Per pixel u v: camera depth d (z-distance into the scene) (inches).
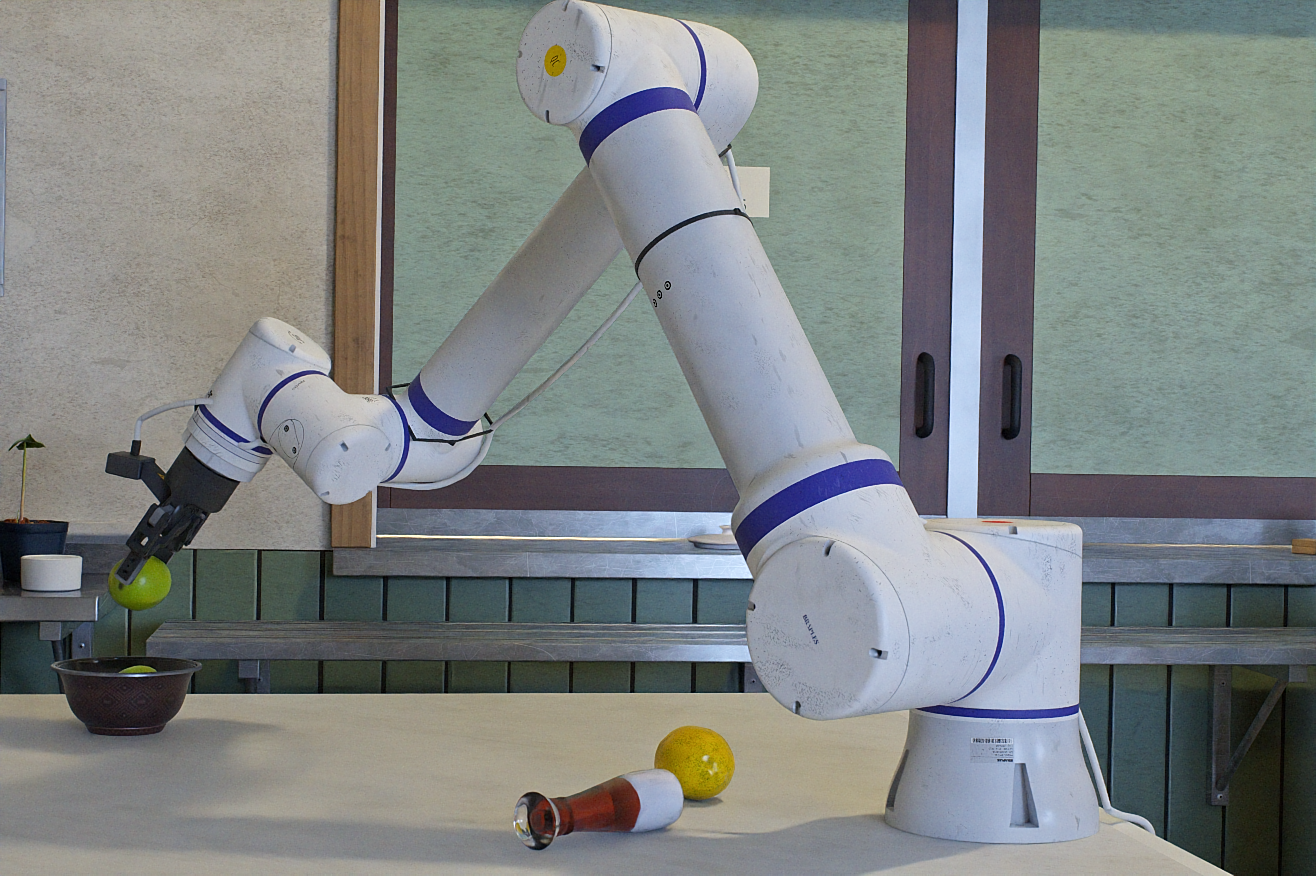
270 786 92.14
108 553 142.15
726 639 133.87
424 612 144.92
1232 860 151.51
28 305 141.91
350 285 143.56
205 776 94.21
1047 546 84.07
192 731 106.45
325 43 143.76
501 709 115.79
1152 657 135.17
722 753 89.83
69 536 141.47
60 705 114.24
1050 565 84.10
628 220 86.06
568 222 96.70
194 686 143.34
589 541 154.82
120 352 142.62
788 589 79.52
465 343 100.91
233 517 143.63
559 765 98.69
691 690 147.07
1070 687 85.04
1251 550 158.53
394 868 76.78
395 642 129.94
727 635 136.91
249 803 88.28
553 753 101.95
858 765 100.20
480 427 106.10
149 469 105.42
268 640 129.51
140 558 104.20
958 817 83.43
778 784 94.89
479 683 145.38
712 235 84.53
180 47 142.71
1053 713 84.35
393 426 102.33
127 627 142.78
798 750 104.15
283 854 78.74
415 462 103.54
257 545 143.84
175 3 142.62
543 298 98.56
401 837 82.13
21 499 136.21
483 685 145.41
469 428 103.92
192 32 142.78
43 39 141.72
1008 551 83.61
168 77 142.66
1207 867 80.09
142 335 142.76
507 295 99.15
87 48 142.04
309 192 143.82
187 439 104.00
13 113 141.59
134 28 142.36
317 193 143.88
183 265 142.98
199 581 143.20
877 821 86.98
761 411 81.99
